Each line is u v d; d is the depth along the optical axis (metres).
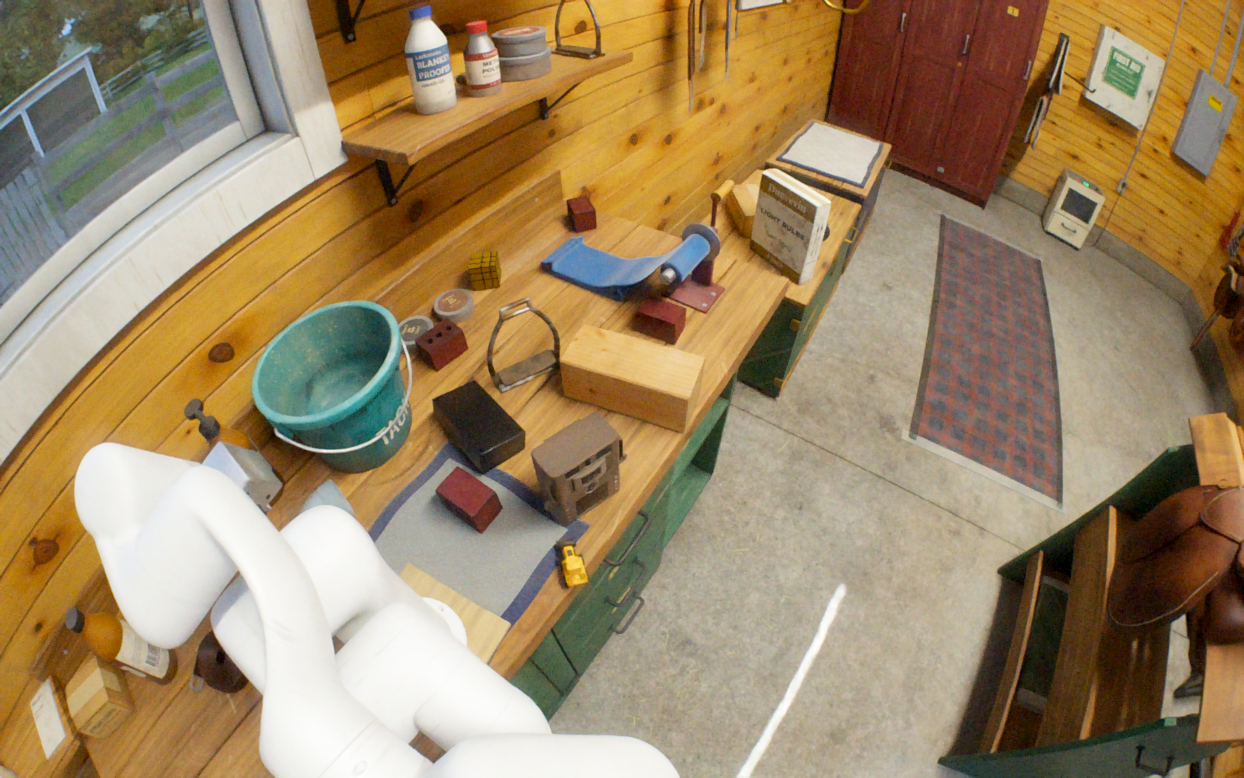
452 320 0.978
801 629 1.432
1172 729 0.410
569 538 0.707
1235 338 1.507
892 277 2.503
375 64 0.692
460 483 0.707
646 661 1.398
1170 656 1.073
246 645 0.306
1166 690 0.991
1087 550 1.035
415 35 0.625
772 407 1.976
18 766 0.281
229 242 0.623
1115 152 2.337
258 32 0.496
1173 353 2.159
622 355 0.800
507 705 0.360
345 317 0.775
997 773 0.931
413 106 0.767
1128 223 2.573
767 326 1.770
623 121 1.370
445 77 0.690
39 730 0.347
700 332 0.958
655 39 1.296
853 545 1.598
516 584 0.664
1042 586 1.203
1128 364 2.095
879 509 1.676
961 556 1.530
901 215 2.929
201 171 0.593
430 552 0.693
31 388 0.381
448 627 0.595
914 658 1.328
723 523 1.678
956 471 1.750
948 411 1.933
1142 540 0.742
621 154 1.443
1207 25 1.100
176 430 0.651
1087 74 2.122
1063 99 2.400
